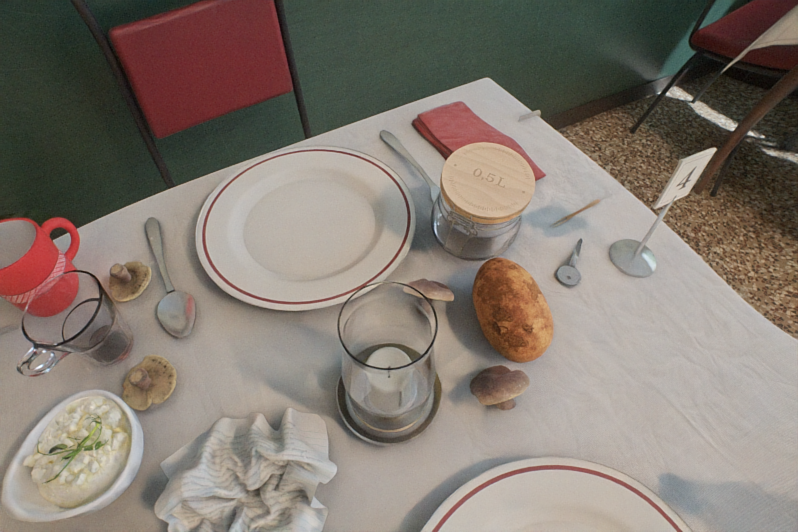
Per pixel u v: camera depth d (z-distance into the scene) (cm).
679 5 163.2
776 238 150.4
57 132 87.8
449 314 47.7
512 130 65.9
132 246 53.9
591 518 34.8
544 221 55.3
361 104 125.9
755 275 140.9
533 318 40.7
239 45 79.5
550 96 166.6
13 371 44.0
